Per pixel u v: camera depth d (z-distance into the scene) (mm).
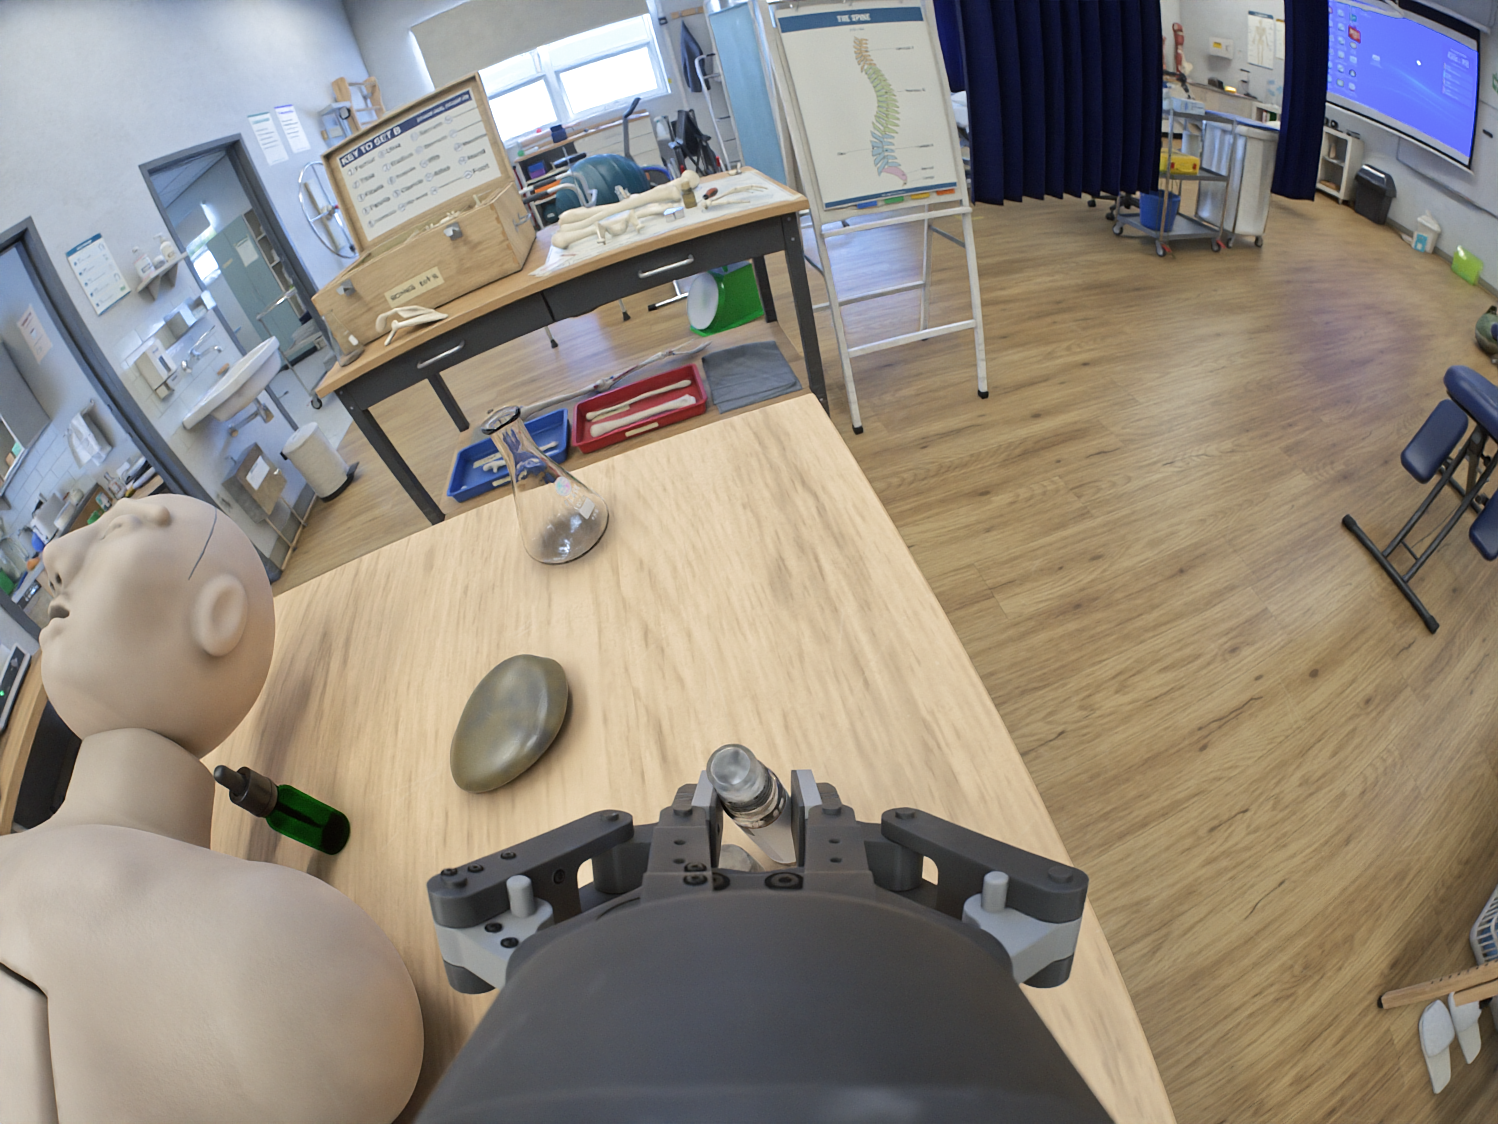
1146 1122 111
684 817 135
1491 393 562
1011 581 1338
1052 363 1899
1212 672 1052
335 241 2867
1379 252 2469
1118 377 1786
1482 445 639
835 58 1112
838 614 298
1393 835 650
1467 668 761
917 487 1608
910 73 1156
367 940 146
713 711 275
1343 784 778
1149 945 746
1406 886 563
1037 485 1524
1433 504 1098
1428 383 1453
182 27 929
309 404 3601
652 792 252
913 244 2869
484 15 3268
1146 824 897
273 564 2028
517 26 3465
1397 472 1224
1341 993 505
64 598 148
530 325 1266
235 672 244
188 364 1552
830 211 1382
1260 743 914
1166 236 2345
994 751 233
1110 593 1251
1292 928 648
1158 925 764
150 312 1315
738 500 370
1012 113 1703
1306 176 1917
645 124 4332
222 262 3665
